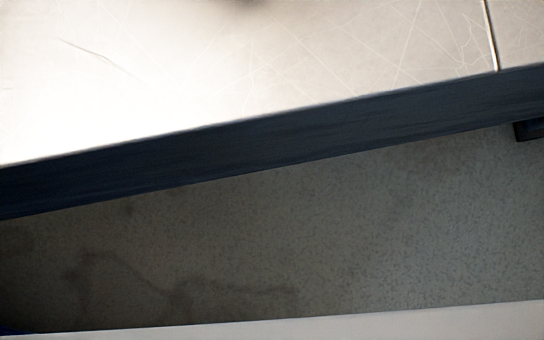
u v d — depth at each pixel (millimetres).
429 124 1030
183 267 1318
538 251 1319
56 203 1101
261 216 1322
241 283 1317
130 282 1317
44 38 427
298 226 1321
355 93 425
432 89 775
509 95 912
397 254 1319
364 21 427
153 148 804
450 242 1320
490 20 427
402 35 427
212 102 425
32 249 1320
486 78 771
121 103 425
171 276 1318
